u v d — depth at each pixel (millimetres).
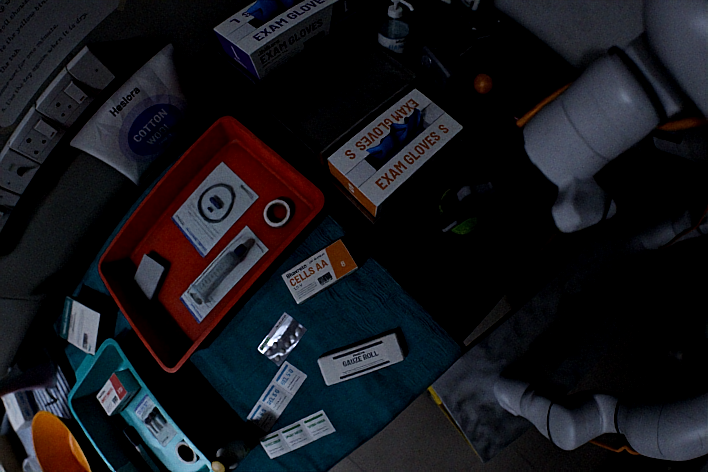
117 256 552
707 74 69
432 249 565
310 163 582
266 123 617
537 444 1205
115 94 404
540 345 679
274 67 447
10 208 344
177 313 558
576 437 341
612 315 678
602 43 504
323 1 404
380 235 573
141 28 366
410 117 485
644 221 720
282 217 582
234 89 651
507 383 612
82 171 481
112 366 521
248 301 560
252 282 501
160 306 562
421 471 1221
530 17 624
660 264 691
